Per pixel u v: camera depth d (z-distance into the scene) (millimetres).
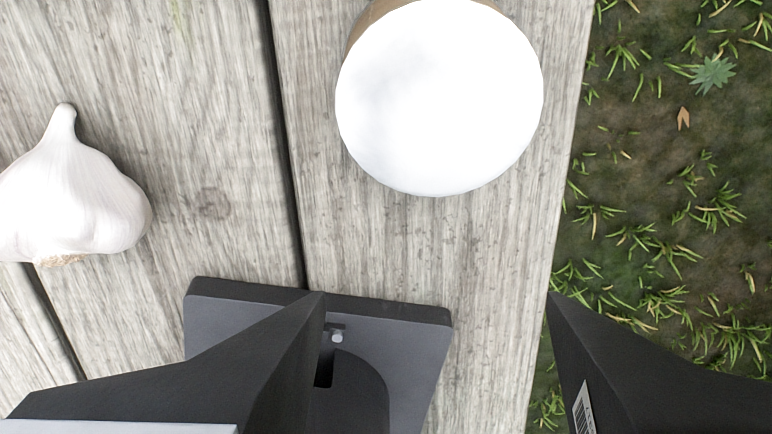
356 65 185
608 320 113
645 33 948
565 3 218
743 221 1157
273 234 277
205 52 228
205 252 283
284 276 292
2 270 288
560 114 243
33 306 302
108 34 224
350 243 280
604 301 1274
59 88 236
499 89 190
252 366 95
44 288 307
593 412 95
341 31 223
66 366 329
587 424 97
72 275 291
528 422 1509
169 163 256
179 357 324
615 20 935
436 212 270
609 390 86
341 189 263
